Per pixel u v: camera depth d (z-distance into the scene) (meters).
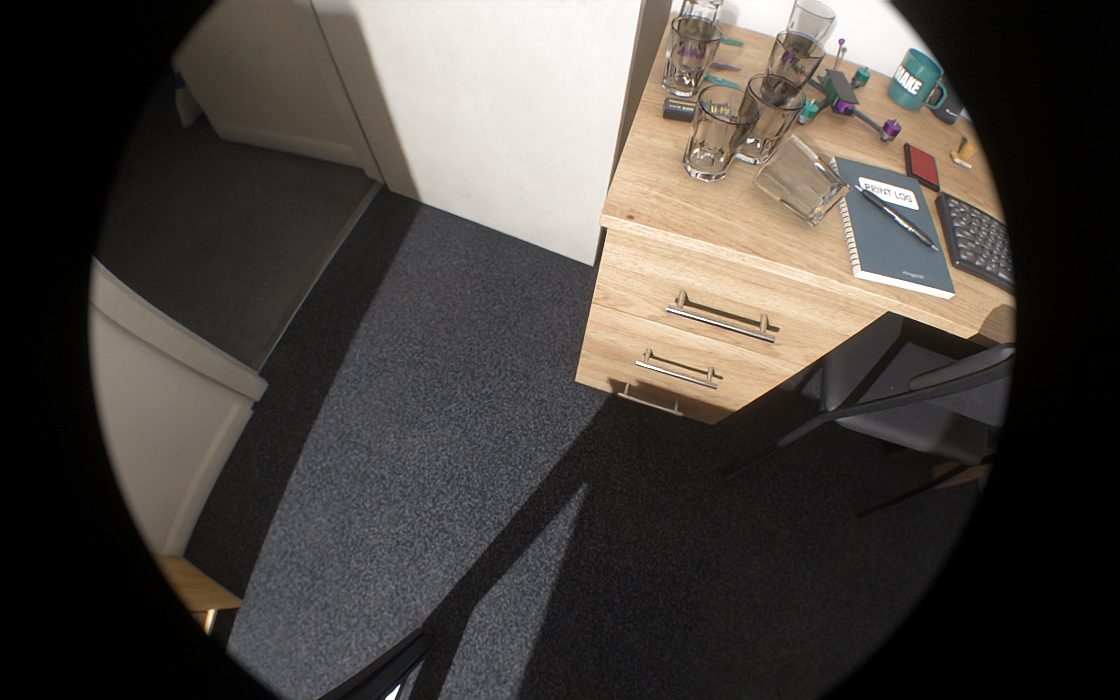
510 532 0.995
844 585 0.928
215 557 0.929
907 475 1.053
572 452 1.088
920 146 0.603
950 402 0.489
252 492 1.014
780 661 0.852
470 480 1.051
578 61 0.780
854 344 0.744
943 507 1.003
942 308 0.455
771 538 0.989
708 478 1.060
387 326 1.250
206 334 1.225
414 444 1.090
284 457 1.061
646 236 0.515
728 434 1.114
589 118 0.885
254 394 1.103
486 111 0.989
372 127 1.222
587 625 0.901
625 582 0.946
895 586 0.914
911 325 0.767
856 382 0.709
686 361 0.811
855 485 1.046
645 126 0.587
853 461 1.077
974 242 0.485
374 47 0.946
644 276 0.614
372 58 0.980
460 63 0.895
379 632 0.880
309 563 0.943
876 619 0.878
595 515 1.017
